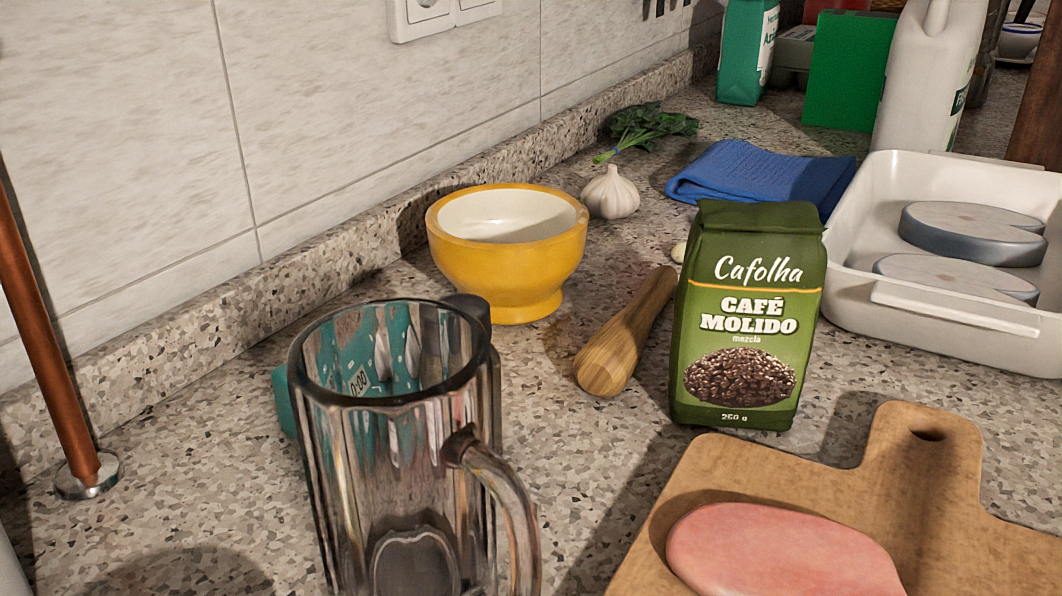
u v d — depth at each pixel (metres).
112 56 0.457
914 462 0.446
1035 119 0.768
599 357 0.511
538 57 0.851
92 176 0.464
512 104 0.831
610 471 0.466
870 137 0.991
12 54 0.411
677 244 0.699
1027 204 0.735
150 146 0.491
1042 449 0.481
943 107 0.797
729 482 0.433
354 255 0.653
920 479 0.434
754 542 0.381
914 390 0.533
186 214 0.526
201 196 0.532
